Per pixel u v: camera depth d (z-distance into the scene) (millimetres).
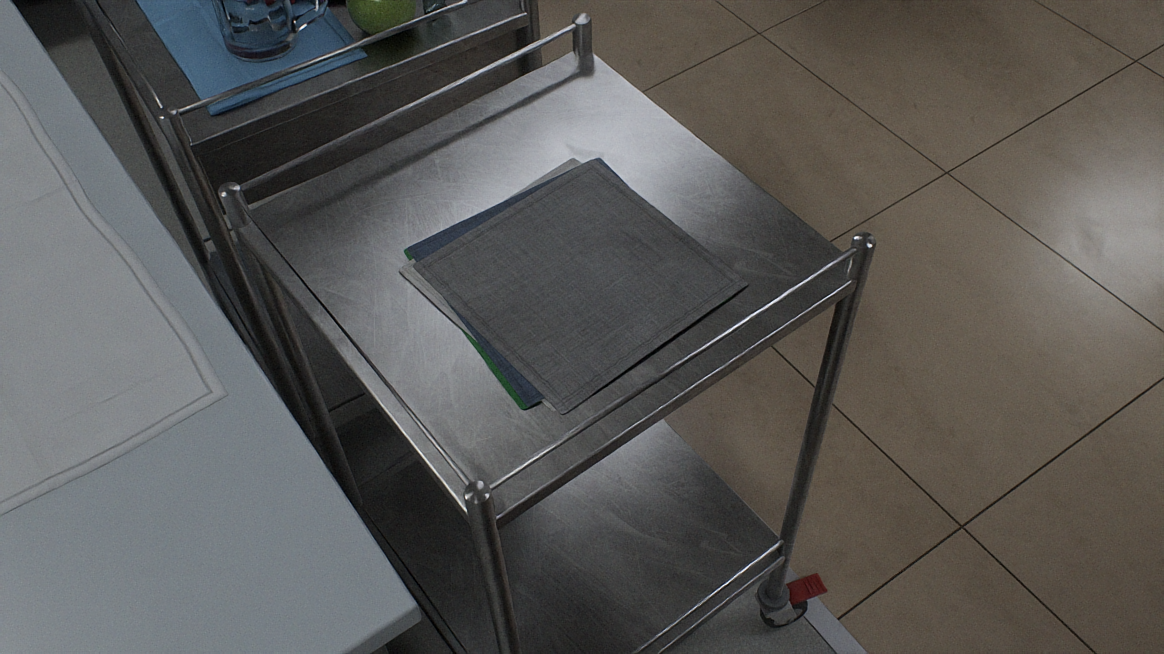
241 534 907
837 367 1176
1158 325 2090
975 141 2409
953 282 2166
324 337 1035
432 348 1019
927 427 1963
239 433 967
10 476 945
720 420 1981
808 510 1866
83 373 1010
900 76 2547
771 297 1048
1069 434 1948
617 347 1010
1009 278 2169
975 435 1950
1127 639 1720
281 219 1125
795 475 1373
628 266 1070
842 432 1960
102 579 886
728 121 2470
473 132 1200
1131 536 1826
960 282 2166
